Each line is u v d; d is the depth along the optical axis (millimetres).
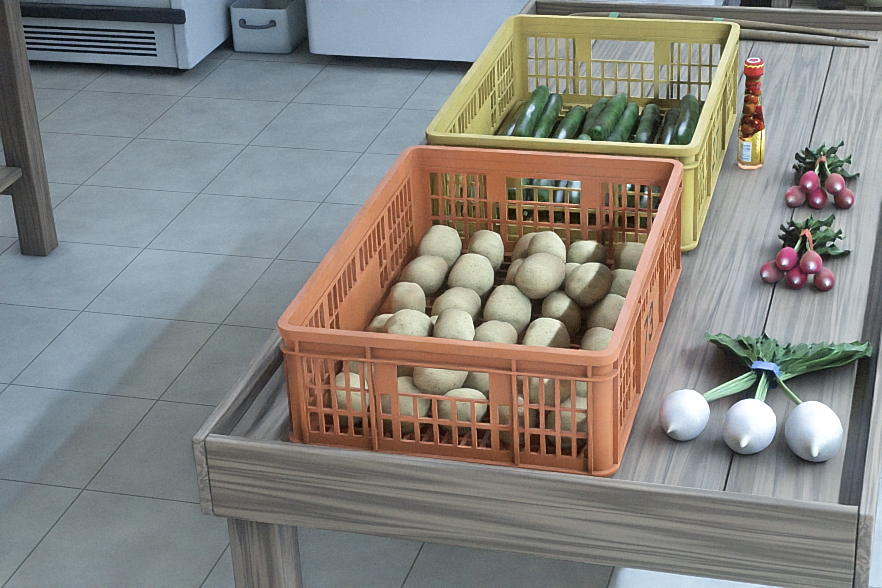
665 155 2226
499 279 2223
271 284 3548
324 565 2663
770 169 2537
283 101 4511
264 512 1894
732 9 3129
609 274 2077
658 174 2192
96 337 3374
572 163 2214
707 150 2387
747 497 1724
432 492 1820
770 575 1750
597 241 2256
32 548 2740
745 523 1731
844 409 1924
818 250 2243
